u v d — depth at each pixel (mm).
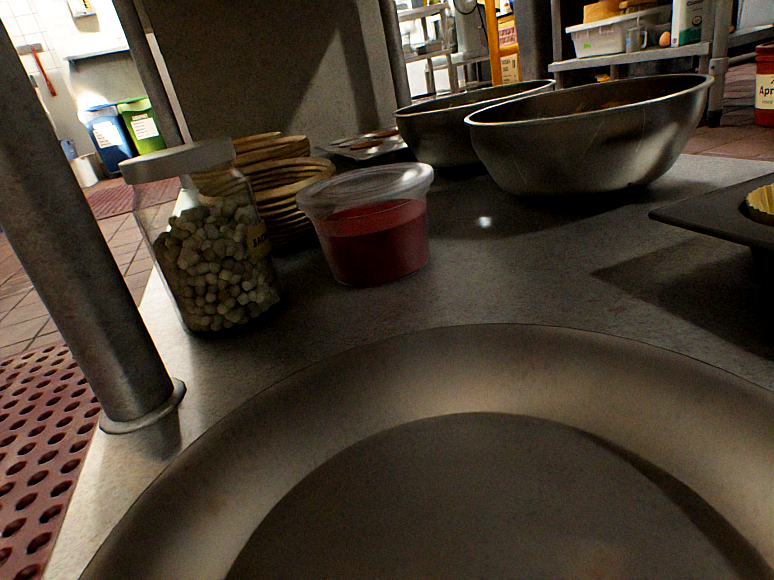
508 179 471
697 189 443
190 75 1121
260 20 1130
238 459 200
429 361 235
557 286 329
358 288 395
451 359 233
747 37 1697
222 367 321
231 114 1177
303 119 1236
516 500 180
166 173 313
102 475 245
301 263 482
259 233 362
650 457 183
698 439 170
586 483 180
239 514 190
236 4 1104
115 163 4578
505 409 222
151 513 170
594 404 202
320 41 1187
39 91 4537
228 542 182
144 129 4553
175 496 178
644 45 1919
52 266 238
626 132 387
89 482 242
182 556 168
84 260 246
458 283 365
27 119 221
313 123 1248
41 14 4357
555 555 158
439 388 232
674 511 163
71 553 203
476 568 159
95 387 271
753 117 1657
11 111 216
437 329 244
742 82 2334
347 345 314
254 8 1118
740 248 324
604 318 281
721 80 1568
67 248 239
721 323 254
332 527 186
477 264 390
